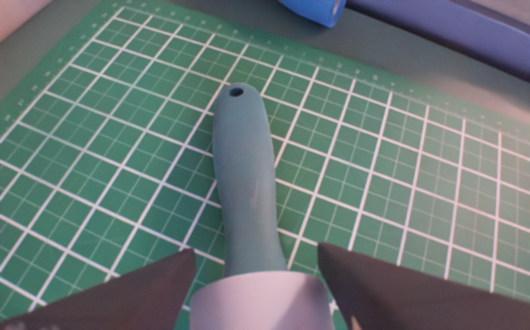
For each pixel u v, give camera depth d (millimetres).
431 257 176
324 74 233
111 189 181
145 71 223
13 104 203
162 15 251
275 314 106
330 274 120
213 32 245
